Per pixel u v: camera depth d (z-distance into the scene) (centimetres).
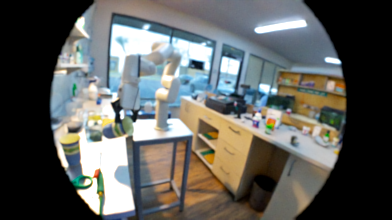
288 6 184.2
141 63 55.9
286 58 542.1
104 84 235.9
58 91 94.7
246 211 123.6
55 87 87.2
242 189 136.1
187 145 100.2
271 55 480.5
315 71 337.0
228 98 168.3
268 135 106.6
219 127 157.2
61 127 67.6
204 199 135.1
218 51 351.2
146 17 241.9
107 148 59.7
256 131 112.7
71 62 92.1
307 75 242.4
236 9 235.4
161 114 96.6
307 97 243.9
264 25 280.6
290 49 409.4
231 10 242.5
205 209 122.8
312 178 73.8
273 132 115.4
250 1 199.8
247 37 383.3
